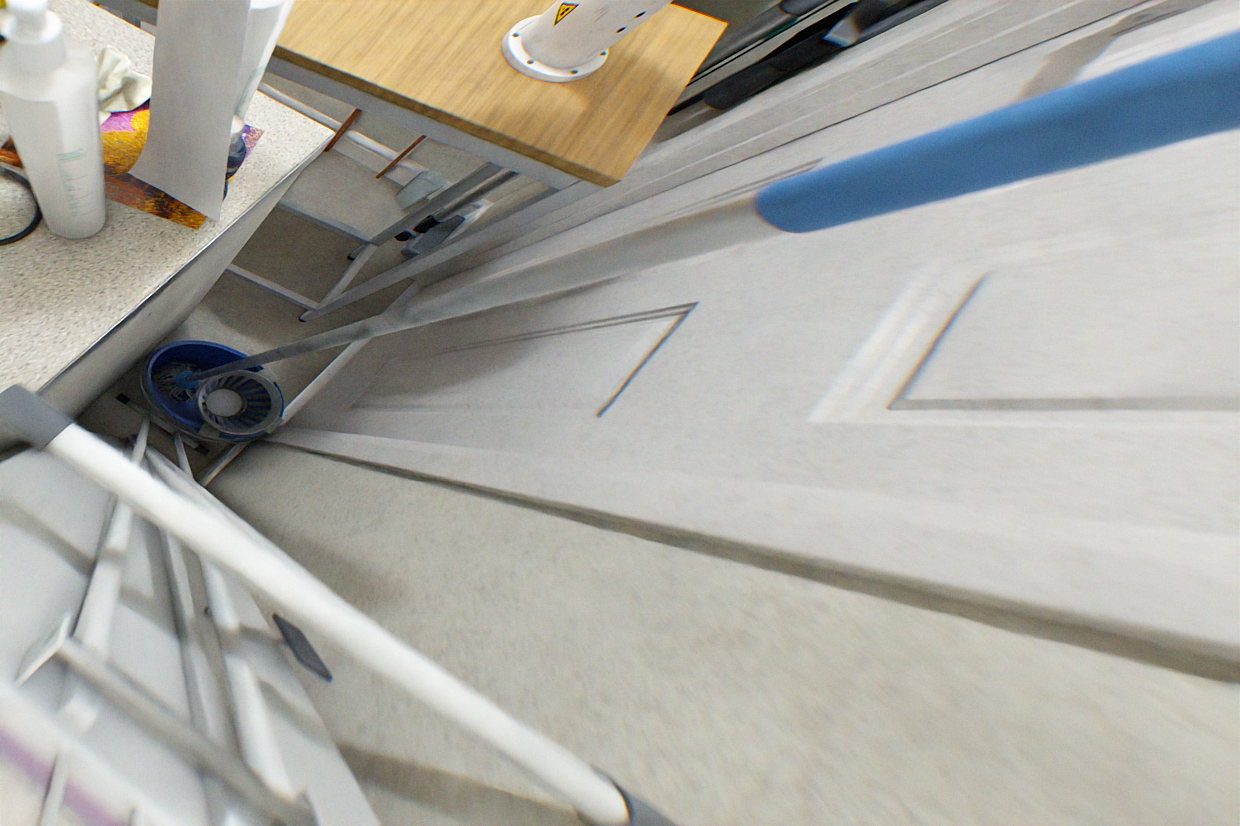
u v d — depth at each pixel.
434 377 0.819
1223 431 0.204
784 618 0.218
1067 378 0.253
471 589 0.353
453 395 0.721
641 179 0.758
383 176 1.426
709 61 0.678
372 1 0.543
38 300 0.396
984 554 0.183
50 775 0.168
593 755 0.228
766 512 0.246
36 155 0.277
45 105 0.228
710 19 0.536
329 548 0.533
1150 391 0.229
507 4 0.541
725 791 0.190
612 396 0.490
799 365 0.363
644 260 0.187
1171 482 0.203
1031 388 0.260
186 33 0.271
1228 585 0.144
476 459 0.452
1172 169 0.291
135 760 0.183
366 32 0.532
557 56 0.497
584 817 0.174
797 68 0.619
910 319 0.337
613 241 0.197
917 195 0.125
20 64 0.218
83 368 0.484
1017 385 0.265
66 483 0.494
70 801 0.166
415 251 1.303
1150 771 0.136
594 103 0.510
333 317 1.322
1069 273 0.289
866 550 0.207
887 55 0.508
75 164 0.287
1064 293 0.283
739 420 0.363
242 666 0.254
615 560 0.294
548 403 0.547
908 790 0.161
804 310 0.398
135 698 0.185
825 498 0.235
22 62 0.215
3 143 0.432
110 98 0.428
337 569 0.491
